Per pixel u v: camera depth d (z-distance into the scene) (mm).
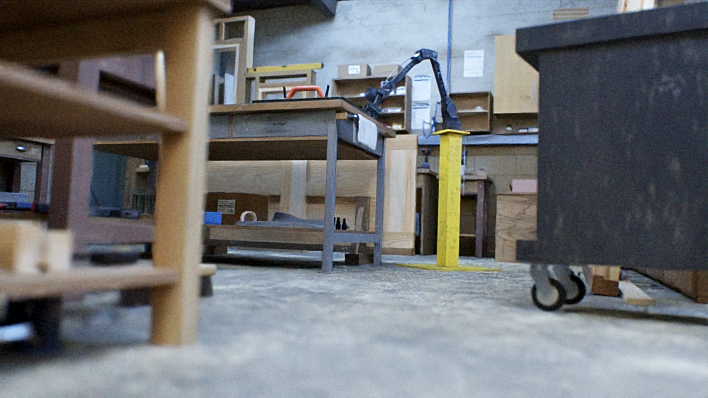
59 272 860
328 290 2102
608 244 1592
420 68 6936
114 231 1636
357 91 7180
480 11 6741
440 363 963
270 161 4409
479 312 1644
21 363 838
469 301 1919
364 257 3987
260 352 993
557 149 1685
